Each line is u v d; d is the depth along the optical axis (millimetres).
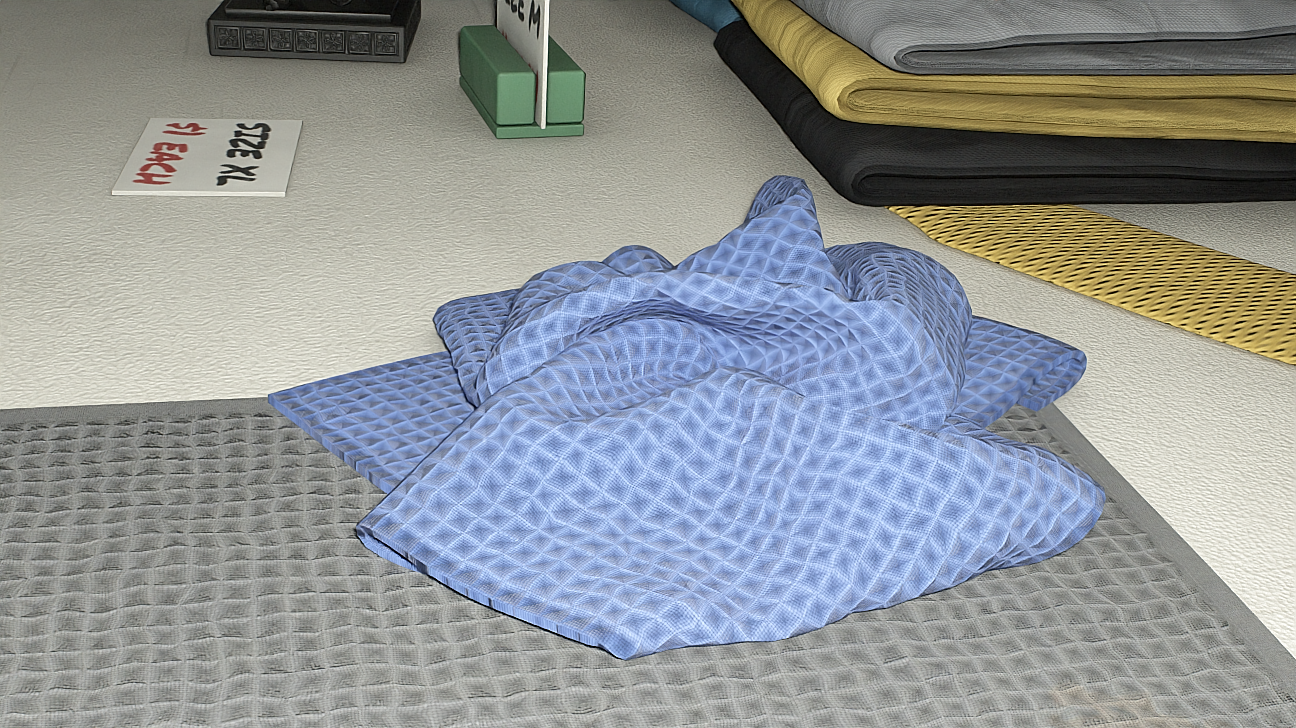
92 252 589
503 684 365
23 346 514
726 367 433
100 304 547
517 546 395
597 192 680
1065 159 674
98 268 576
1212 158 686
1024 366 512
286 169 677
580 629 371
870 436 398
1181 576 424
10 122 722
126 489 433
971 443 404
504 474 408
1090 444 490
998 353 521
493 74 731
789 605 385
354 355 522
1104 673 382
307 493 437
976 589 412
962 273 619
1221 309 590
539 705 359
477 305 535
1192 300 596
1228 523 455
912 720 362
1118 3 670
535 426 415
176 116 743
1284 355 559
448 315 530
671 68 869
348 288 572
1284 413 523
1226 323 579
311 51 839
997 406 500
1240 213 704
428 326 546
